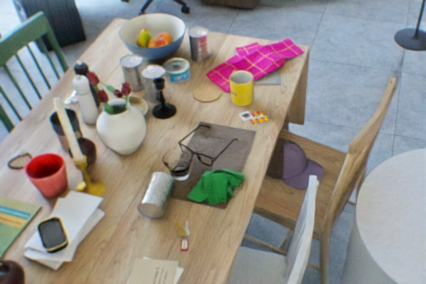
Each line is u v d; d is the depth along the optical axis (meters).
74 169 1.531
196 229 1.376
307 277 2.129
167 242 1.345
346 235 2.285
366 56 3.305
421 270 1.455
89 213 1.354
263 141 1.627
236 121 1.695
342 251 2.224
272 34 3.485
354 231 1.627
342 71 3.184
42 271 1.278
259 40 2.051
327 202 1.831
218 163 1.551
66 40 3.313
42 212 1.412
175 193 1.464
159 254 1.318
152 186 1.385
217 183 1.441
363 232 1.549
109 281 1.260
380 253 1.495
